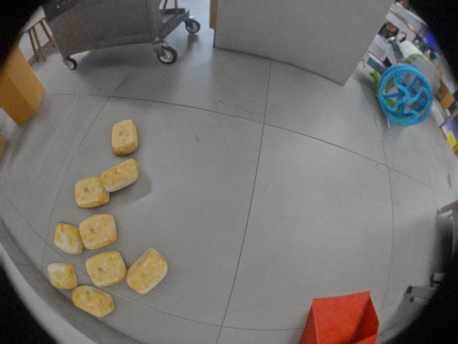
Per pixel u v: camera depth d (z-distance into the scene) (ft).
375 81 2.695
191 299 1.066
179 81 1.979
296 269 1.215
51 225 1.109
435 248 1.190
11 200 1.051
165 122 1.701
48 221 1.117
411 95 1.620
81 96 1.830
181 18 2.000
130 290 1.028
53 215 1.157
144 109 1.759
